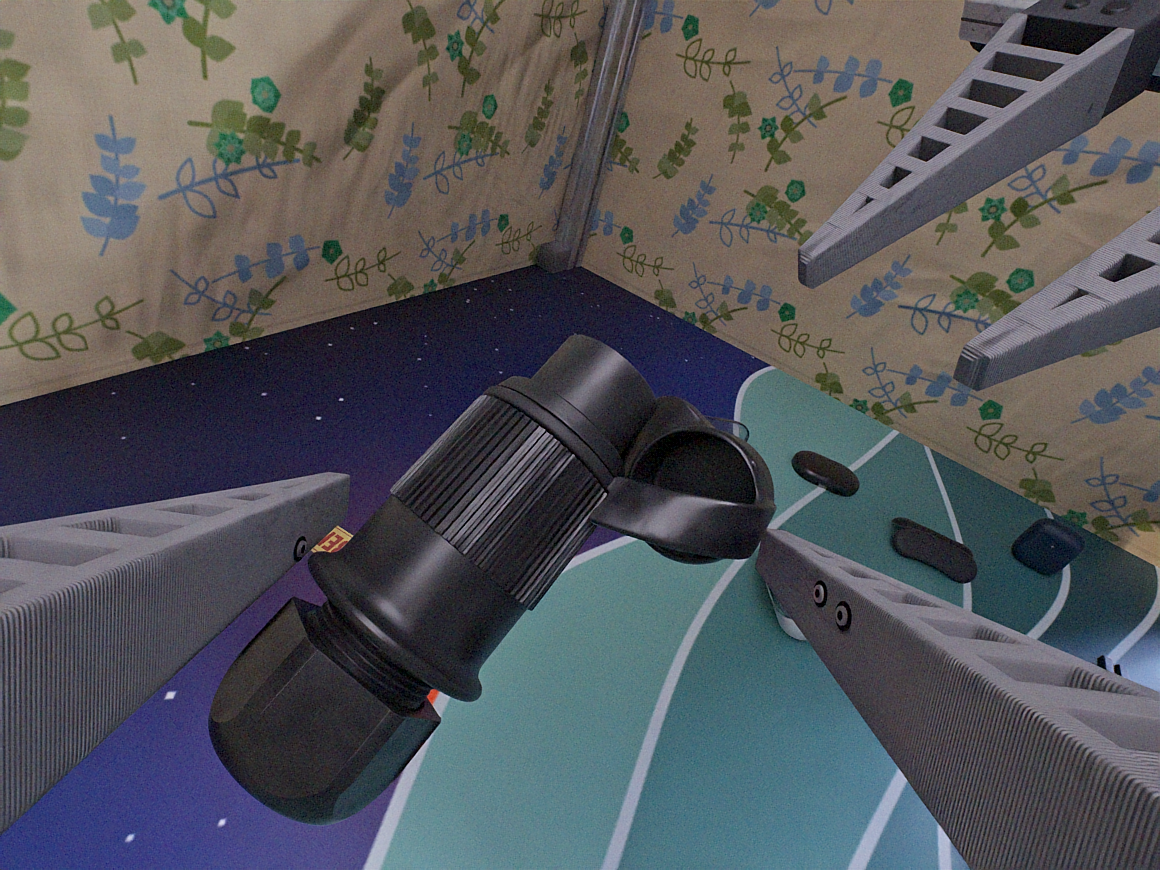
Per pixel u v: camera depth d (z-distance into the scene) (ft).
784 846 1.094
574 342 0.310
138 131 1.384
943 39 1.990
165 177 1.480
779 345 2.725
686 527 0.271
